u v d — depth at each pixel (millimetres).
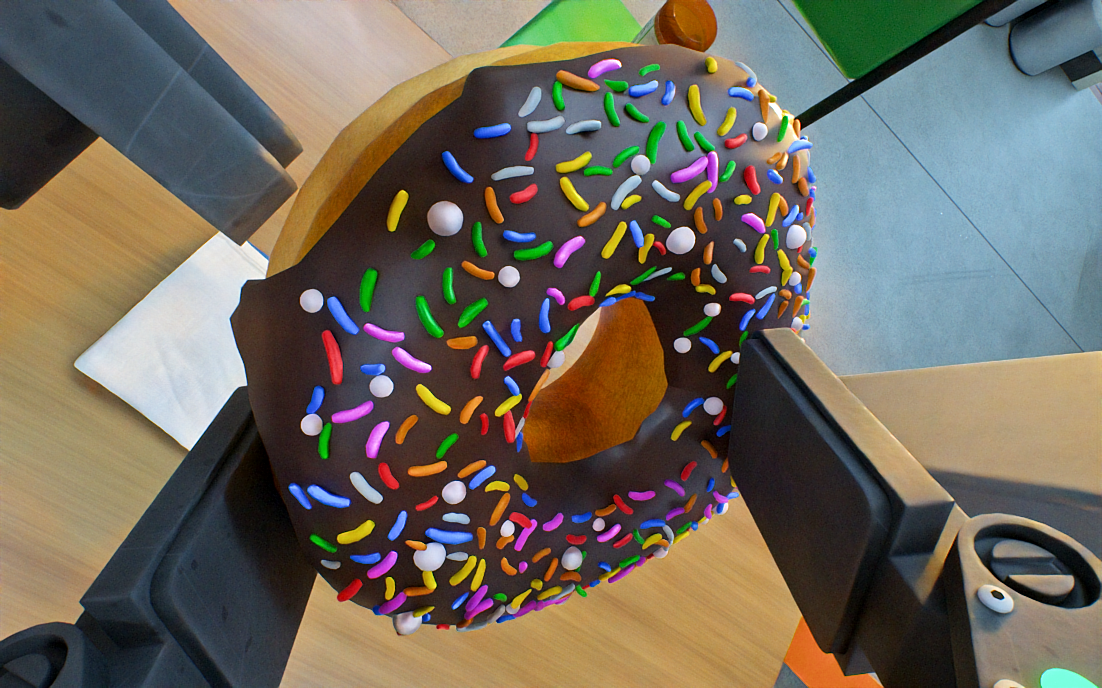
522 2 1255
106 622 55
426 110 64
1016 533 56
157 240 320
